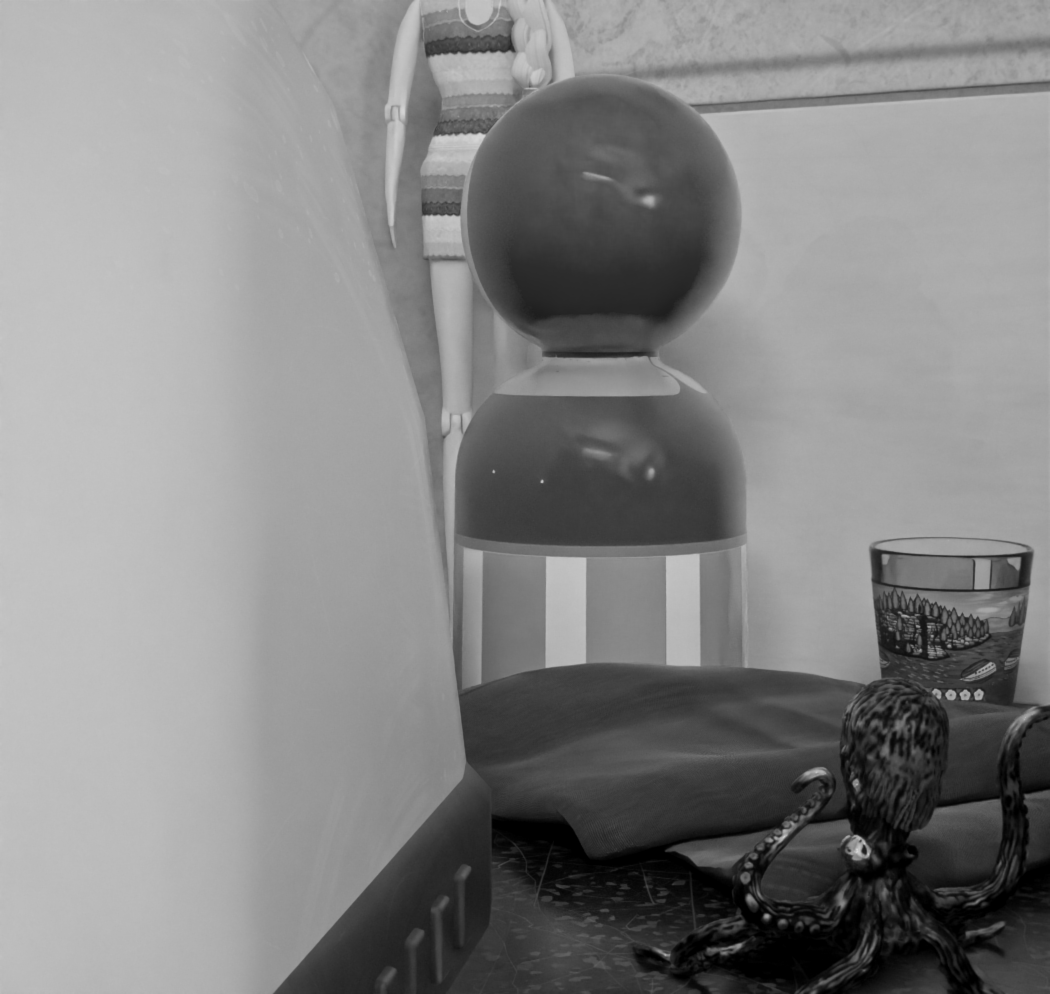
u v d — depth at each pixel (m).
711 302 0.594
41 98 0.252
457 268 0.691
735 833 0.477
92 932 0.219
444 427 0.699
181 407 0.245
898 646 0.583
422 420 0.355
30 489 0.226
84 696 0.225
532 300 0.577
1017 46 0.635
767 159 0.685
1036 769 0.482
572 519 0.567
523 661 0.576
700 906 0.436
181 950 0.228
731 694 0.544
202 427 0.246
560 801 0.472
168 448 0.241
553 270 0.567
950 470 0.659
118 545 0.231
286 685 0.259
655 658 0.571
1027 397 0.643
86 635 0.226
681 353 0.709
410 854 0.313
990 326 0.648
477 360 0.756
